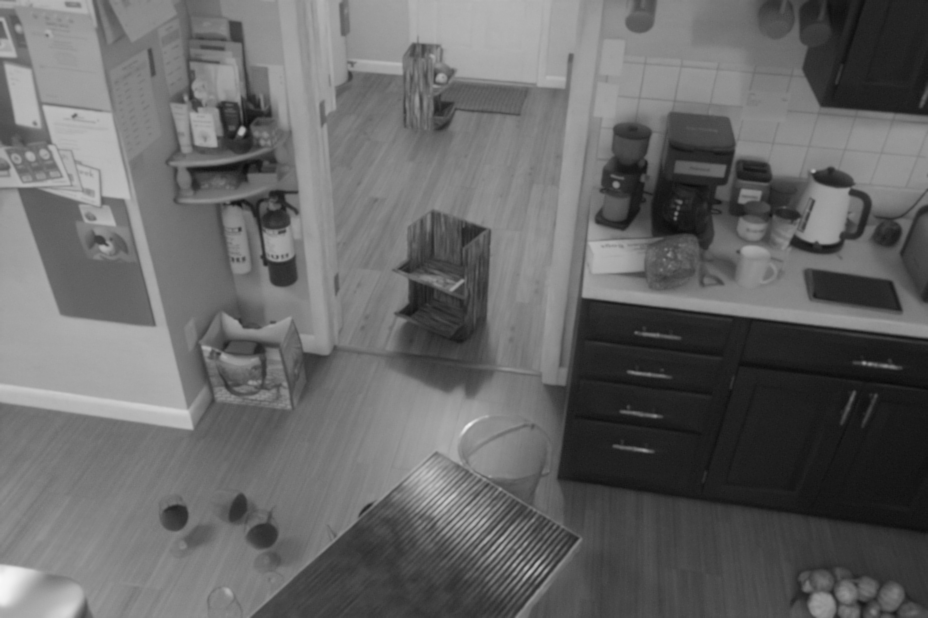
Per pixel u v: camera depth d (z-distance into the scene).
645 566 2.621
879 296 2.265
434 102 5.531
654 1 2.192
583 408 2.572
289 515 2.750
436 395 3.255
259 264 3.238
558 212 2.933
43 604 1.733
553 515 2.779
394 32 5.997
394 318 3.664
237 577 2.548
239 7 2.632
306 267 3.207
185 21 2.664
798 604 2.523
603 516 2.782
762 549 2.688
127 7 2.232
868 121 2.506
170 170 2.685
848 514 2.644
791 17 2.131
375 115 5.523
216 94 2.723
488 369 3.391
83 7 2.139
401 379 3.328
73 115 2.326
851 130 2.532
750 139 2.601
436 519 1.957
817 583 2.460
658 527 2.750
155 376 2.948
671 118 2.416
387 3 5.880
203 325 3.075
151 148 2.549
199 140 2.652
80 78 2.270
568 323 3.152
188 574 2.552
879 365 2.249
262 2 2.609
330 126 5.357
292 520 2.733
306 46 2.714
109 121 2.336
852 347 2.268
